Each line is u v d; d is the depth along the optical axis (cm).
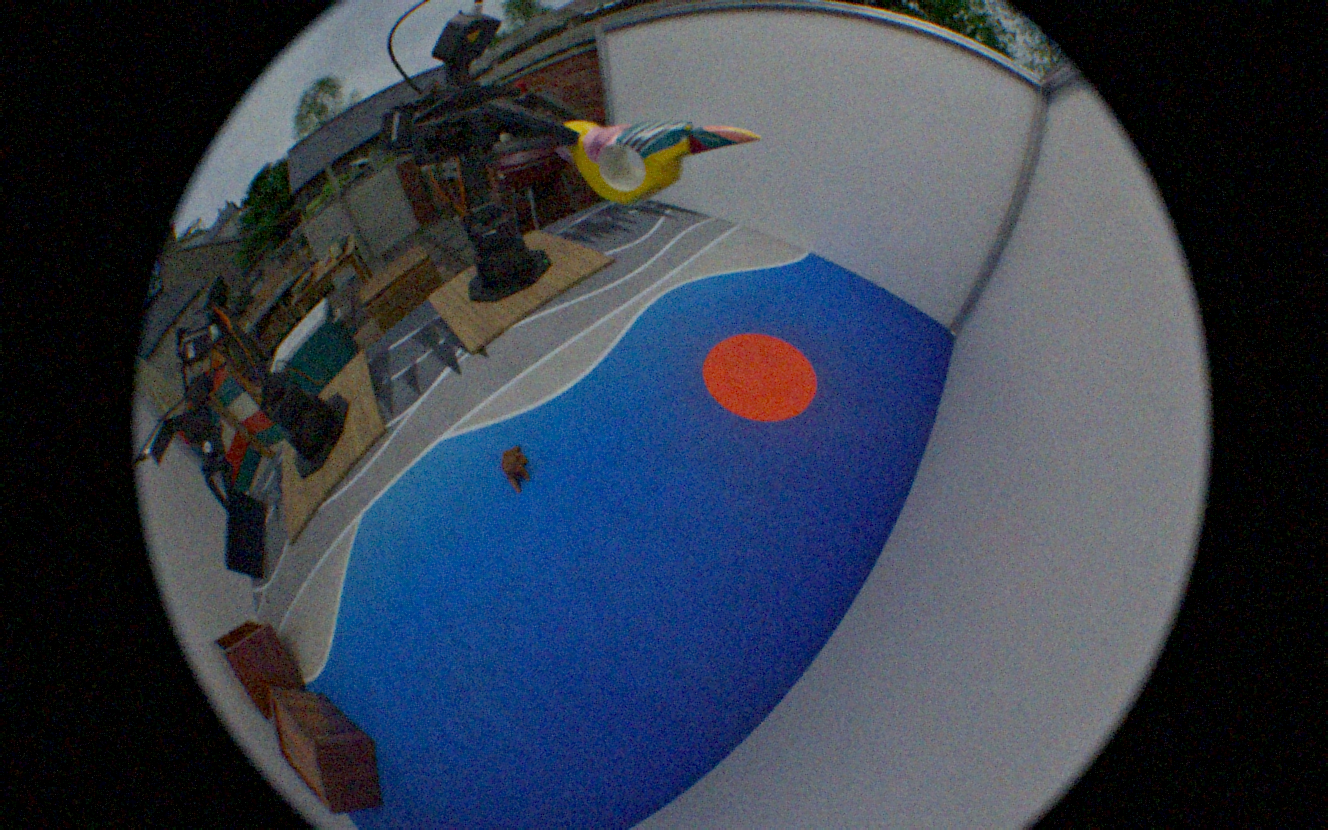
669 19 36.9
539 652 29.1
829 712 16.8
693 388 47.6
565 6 87.0
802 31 27.8
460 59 11.0
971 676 8.0
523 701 25.7
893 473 38.6
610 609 32.0
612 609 32.0
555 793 19.0
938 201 39.1
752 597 32.1
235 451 66.7
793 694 24.4
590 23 98.1
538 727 24.0
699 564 34.4
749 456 41.3
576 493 39.6
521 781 19.5
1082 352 9.5
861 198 50.8
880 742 9.7
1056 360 13.1
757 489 38.9
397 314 121.5
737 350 51.4
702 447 42.4
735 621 30.8
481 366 52.9
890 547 31.4
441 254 265.0
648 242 72.9
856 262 62.3
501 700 25.5
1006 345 24.4
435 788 15.8
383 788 12.1
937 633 13.4
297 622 24.7
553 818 16.6
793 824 7.7
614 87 62.2
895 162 39.9
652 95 59.4
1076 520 6.8
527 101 17.4
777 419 44.1
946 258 45.6
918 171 37.9
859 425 42.9
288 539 32.2
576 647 29.6
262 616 21.9
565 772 20.9
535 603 32.2
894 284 58.8
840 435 42.2
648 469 41.0
